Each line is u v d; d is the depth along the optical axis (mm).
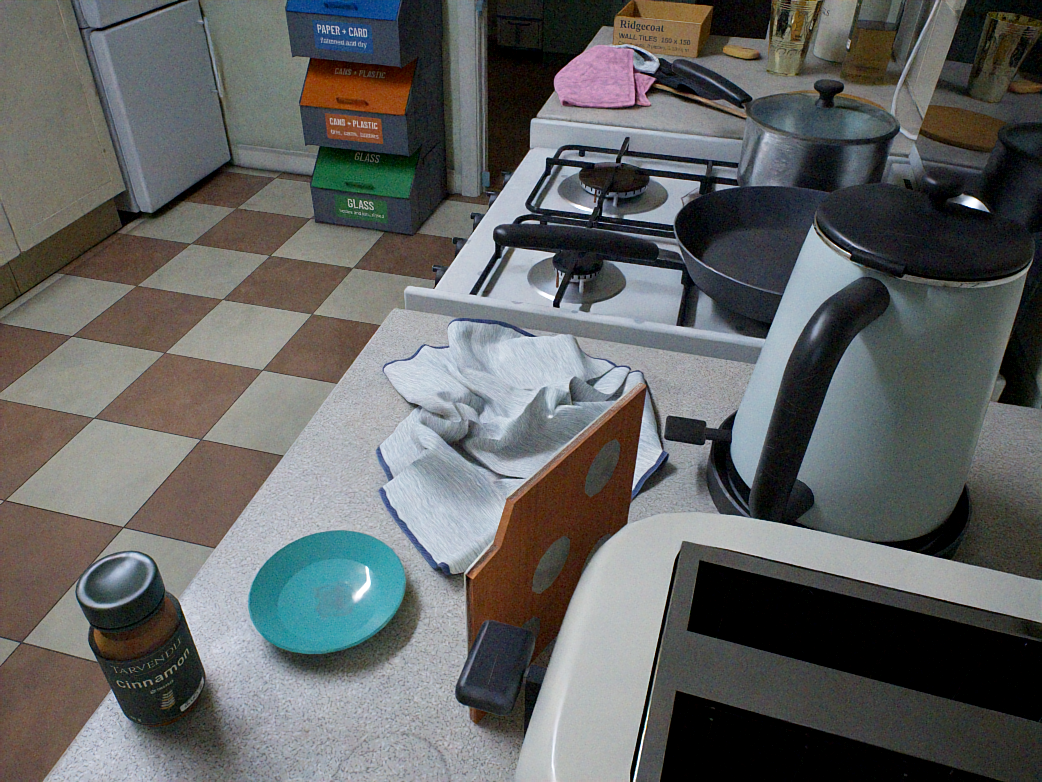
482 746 437
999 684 287
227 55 3109
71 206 2575
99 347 2303
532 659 477
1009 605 282
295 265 2709
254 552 543
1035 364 719
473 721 448
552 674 268
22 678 1463
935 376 453
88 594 385
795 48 1416
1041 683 281
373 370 711
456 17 2810
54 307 2469
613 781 231
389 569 518
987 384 473
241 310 2476
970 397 468
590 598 284
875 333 451
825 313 413
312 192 2896
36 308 2462
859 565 296
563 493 417
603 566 295
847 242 447
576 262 882
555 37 4558
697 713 257
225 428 2031
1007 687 287
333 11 2496
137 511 1798
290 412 2087
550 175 1165
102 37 2547
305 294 2560
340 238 2873
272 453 1960
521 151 3577
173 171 2981
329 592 512
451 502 579
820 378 411
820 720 246
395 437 631
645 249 797
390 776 423
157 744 434
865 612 286
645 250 797
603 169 1119
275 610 497
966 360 451
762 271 860
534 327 803
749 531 309
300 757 430
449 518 569
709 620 314
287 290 2577
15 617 1568
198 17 2973
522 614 437
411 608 509
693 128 1224
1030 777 232
